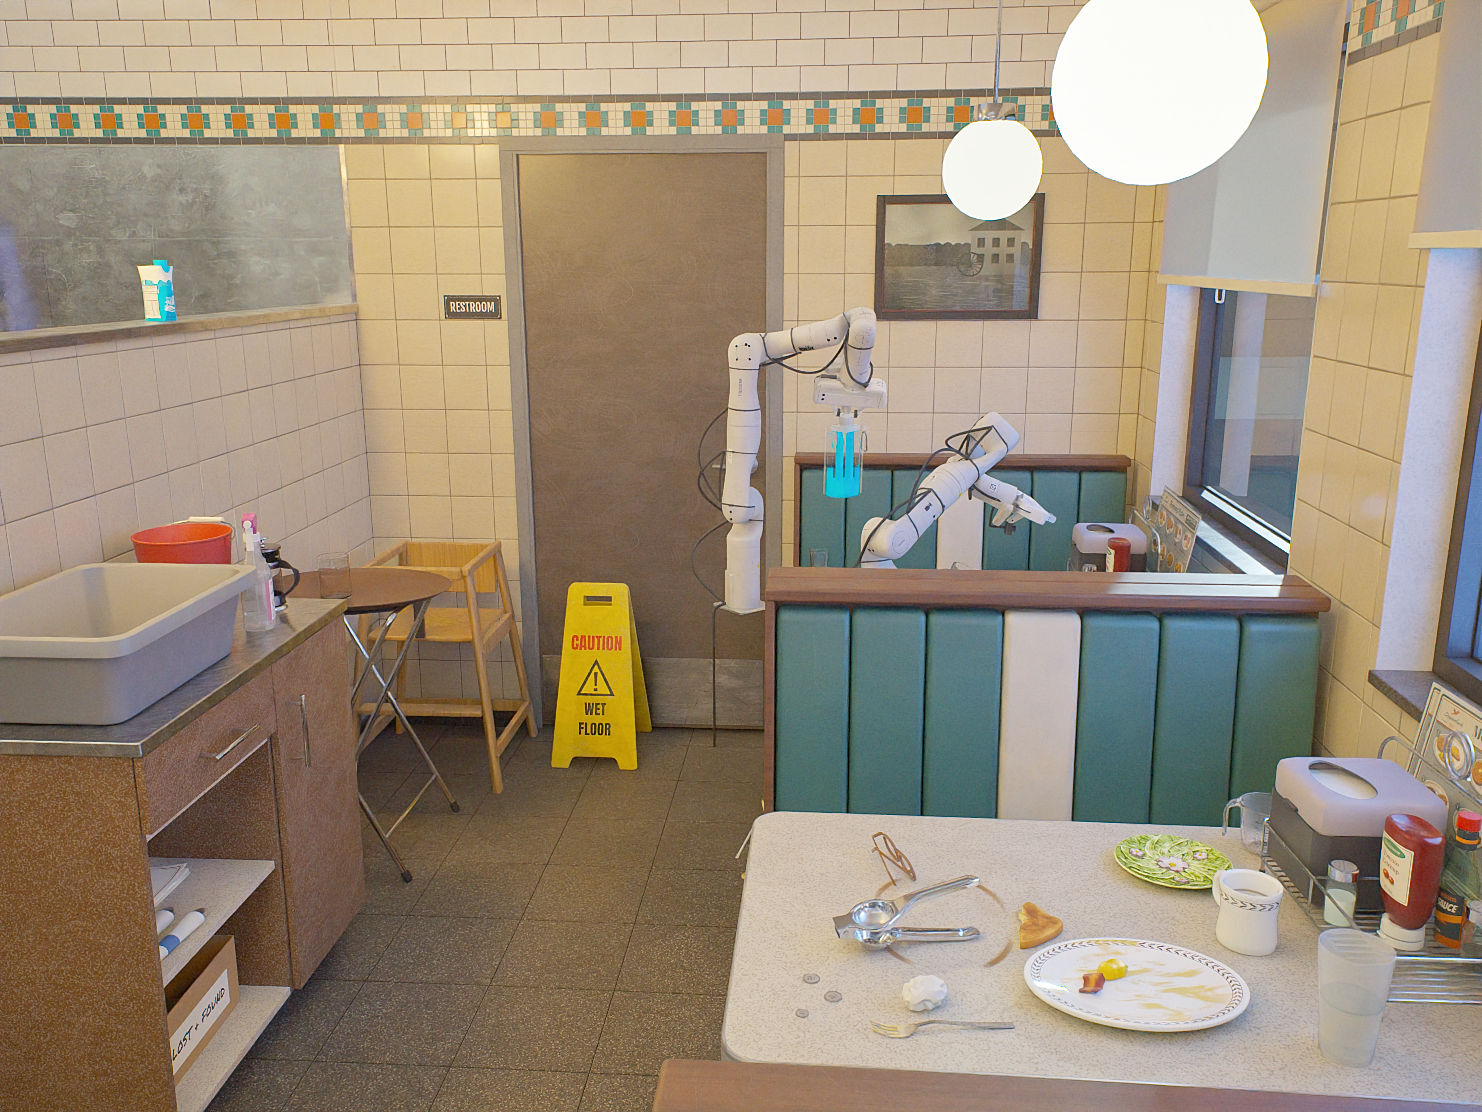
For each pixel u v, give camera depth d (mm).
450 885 3490
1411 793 1812
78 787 2195
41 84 4234
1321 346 2629
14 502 2566
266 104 4188
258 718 2601
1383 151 2357
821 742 2614
